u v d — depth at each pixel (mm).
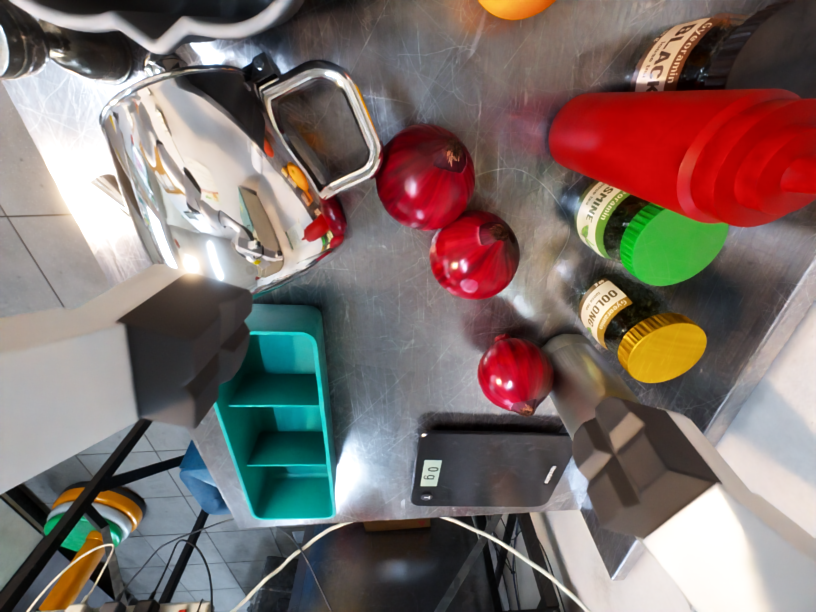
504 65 256
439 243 272
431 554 1427
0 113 972
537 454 471
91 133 268
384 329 375
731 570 50
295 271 202
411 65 254
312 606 1289
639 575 497
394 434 465
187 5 213
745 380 297
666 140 159
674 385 369
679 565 56
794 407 291
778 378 303
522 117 275
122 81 249
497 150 286
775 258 265
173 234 181
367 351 390
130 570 2355
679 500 55
